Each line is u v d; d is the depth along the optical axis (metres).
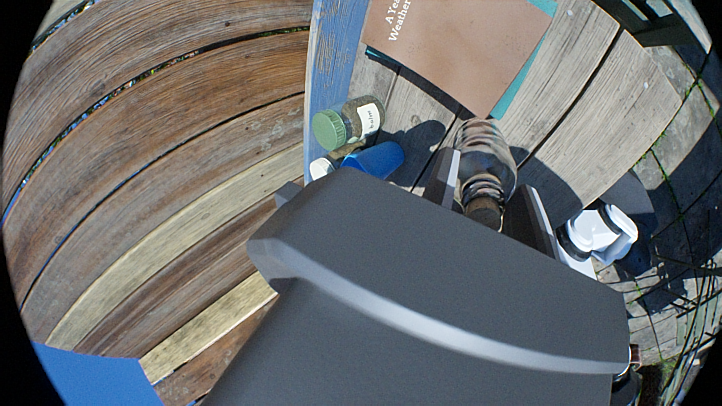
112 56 0.063
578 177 0.173
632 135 0.099
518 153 0.223
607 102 0.110
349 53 0.297
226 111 0.246
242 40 0.200
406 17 0.184
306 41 0.261
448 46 0.177
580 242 0.343
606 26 0.067
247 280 0.624
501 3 0.114
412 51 0.207
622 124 0.105
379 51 0.253
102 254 0.139
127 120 0.121
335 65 0.297
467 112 0.246
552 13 0.095
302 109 0.369
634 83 0.073
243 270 0.592
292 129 0.387
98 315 0.125
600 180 0.151
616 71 0.085
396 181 0.413
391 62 0.278
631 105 0.087
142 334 0.276
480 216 0.073
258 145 0.345
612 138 0.121
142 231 0.213
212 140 0.258
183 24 0.114
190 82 0.171
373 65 0.302
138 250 0.216
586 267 0.329
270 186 0.452
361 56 0.306
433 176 0.070
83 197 0.090
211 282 0.477
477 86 0.182
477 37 0.152
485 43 0.150
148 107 0.140
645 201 0.339
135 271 0.220
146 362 0.280
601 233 0.403
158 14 0.080
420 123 0.306
